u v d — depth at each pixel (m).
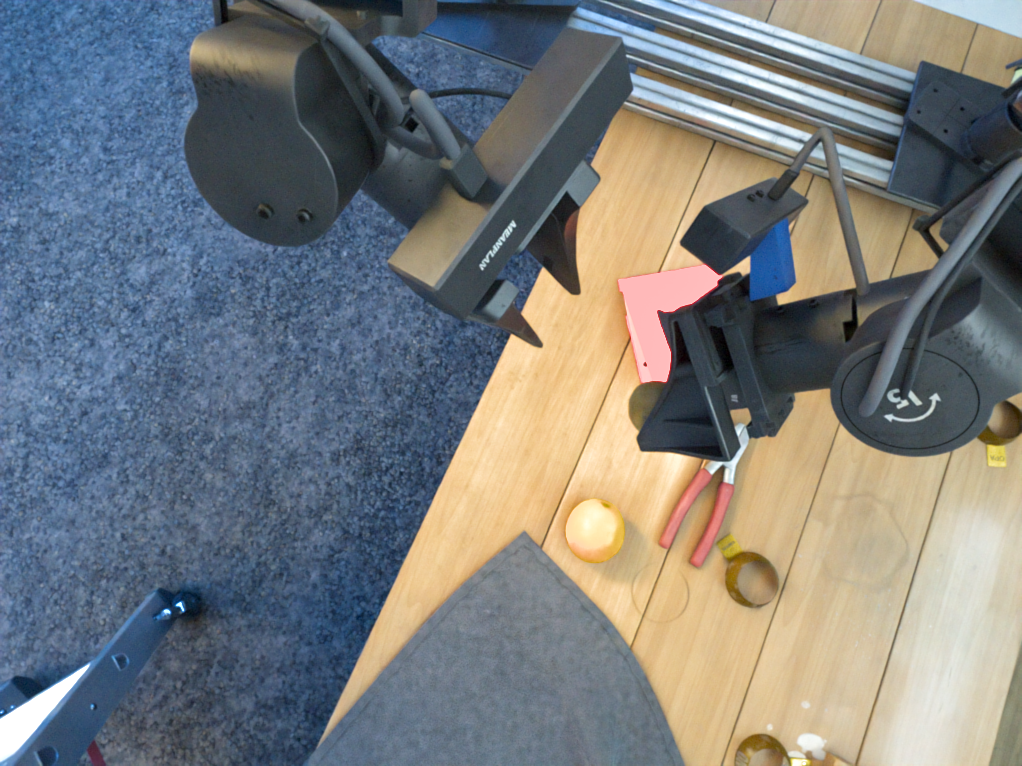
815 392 0.661
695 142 0.715
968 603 0.624
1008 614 0.623
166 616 1.316
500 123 0.215
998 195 0.221
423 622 0.605
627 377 0.659
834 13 0.755
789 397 0.366
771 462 0.645
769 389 0.339
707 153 0.713
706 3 0.752
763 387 0.332
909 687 0.606
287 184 0.201
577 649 0.600
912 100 0.692
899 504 0.641
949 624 0.619
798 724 0.597
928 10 0.759
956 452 0.653
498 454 0.639
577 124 0.211
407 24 0.226
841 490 0.642
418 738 0.581
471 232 0.199
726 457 0.340
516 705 0.589
